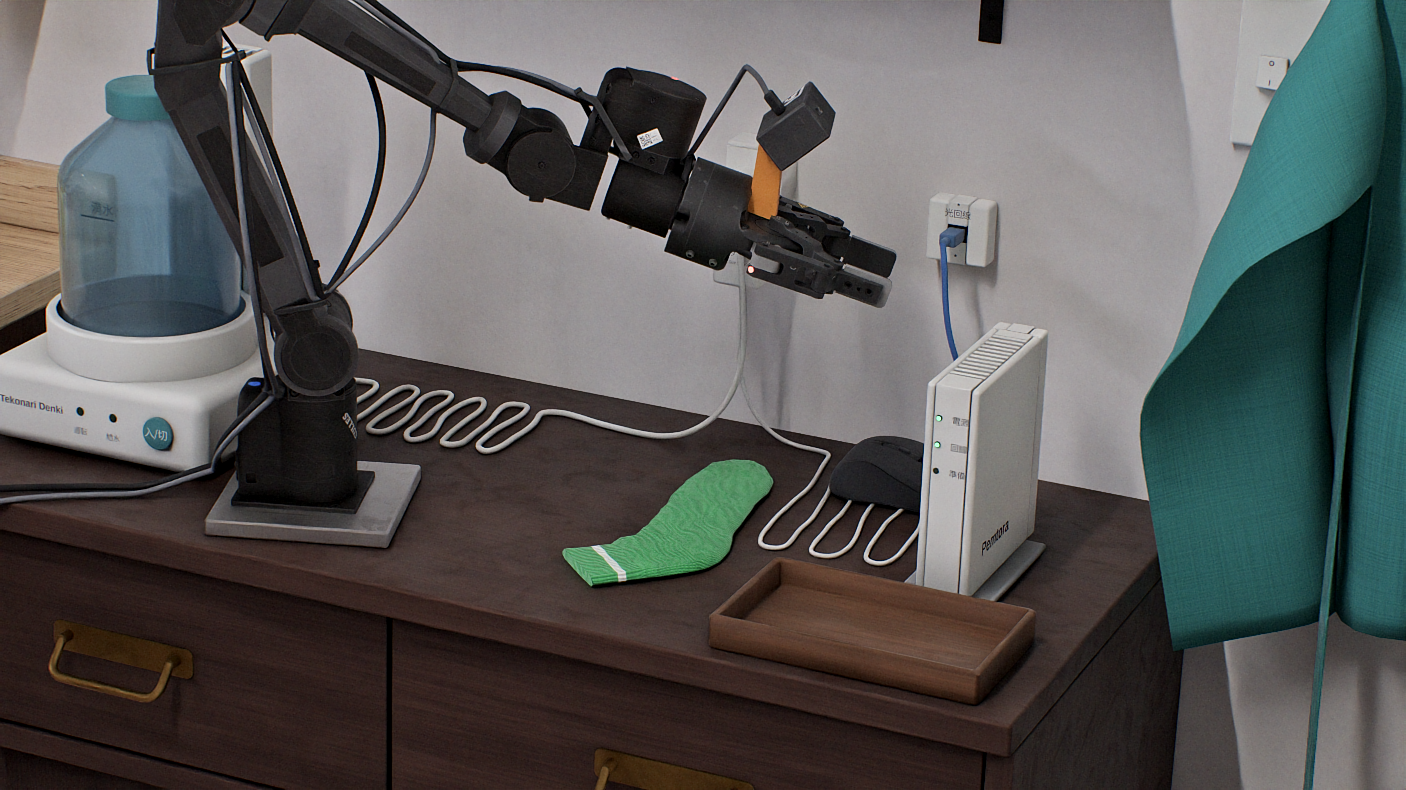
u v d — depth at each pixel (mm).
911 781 2311
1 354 2876
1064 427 2668
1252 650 2660
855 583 2417
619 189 2485
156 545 2505
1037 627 2401
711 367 2784
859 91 2652
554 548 2504
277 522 2498
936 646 2353
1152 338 2613
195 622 2527
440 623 2419
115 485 2575
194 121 2415
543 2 2744
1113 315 2621
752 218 2503
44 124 2989
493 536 2521
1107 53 2557
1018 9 2575
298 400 2495
